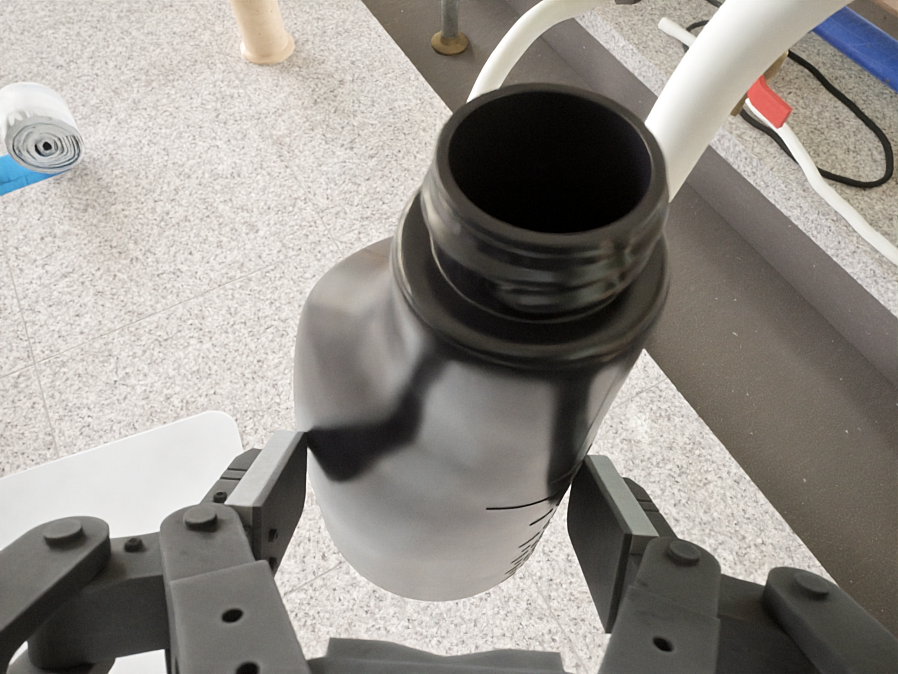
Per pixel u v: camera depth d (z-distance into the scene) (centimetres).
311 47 75.2
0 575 7.9
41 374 53.0
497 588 44.6
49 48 74.6
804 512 57.4
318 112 69.5
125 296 57.0
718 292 69.6
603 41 80.2
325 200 63.0
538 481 9.9
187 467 48.8
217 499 11.0
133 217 61.7
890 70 37.4
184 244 60.1
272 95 70.9
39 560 8.3
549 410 7.3
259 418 51.1
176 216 61.8
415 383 8.5
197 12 78.5
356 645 7.5
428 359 7.3
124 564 9.1
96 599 8.7
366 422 10.9
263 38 71.2
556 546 46.1
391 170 65.2
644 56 74.8
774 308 68.6
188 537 9.1
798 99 71.1
